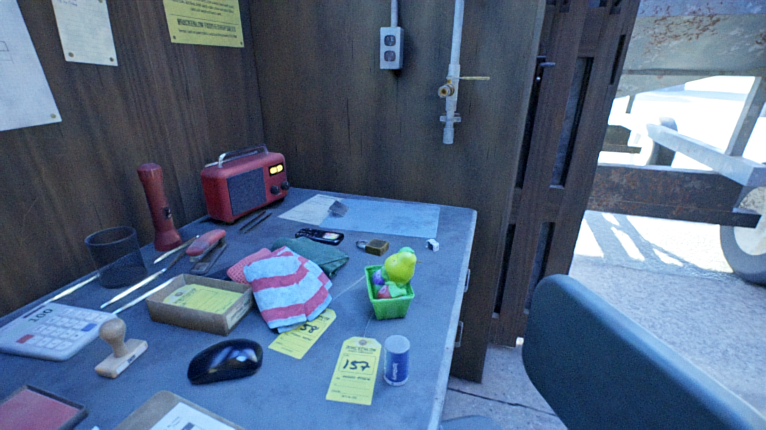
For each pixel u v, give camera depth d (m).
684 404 0.396
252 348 0.512
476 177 1.100
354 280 0.731
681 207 2.091
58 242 0.696
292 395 0.476
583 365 0.537
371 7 1.007
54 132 0.666
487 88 0.996
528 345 0.667
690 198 2.056
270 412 0.452
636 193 2.131
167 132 0.897
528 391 1.379
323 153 1.230
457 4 0.904
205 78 0.989
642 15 1.533
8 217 0.618
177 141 0.928
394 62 0.997
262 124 1.278
